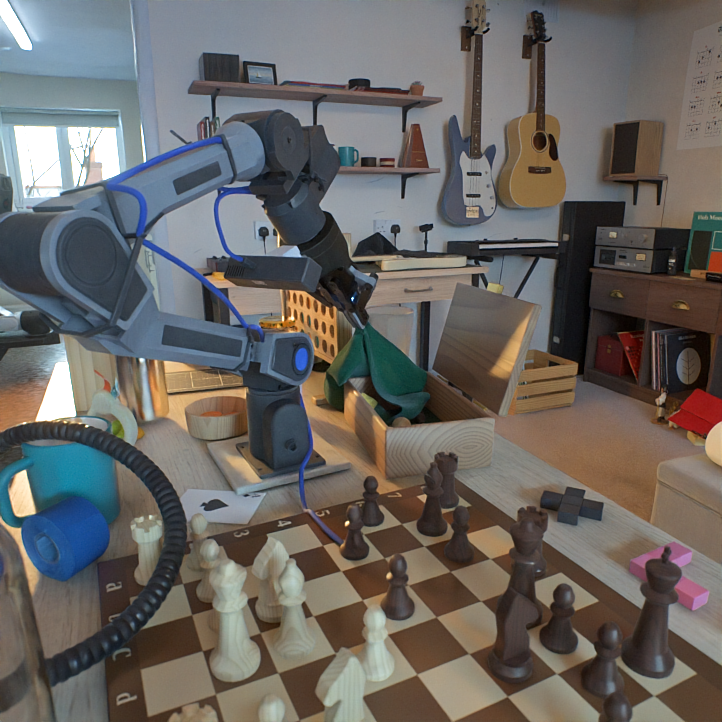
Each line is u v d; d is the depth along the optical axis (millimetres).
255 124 559
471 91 3067
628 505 2067
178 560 426
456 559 473
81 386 870
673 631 392
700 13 3001
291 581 364
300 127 597
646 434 2711
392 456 641
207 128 2484
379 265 2673
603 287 3285
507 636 348
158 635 394
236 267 659
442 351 831
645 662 353
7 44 4360
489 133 3172
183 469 678
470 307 773
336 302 766
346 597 433
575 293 3485
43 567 477
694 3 3027
